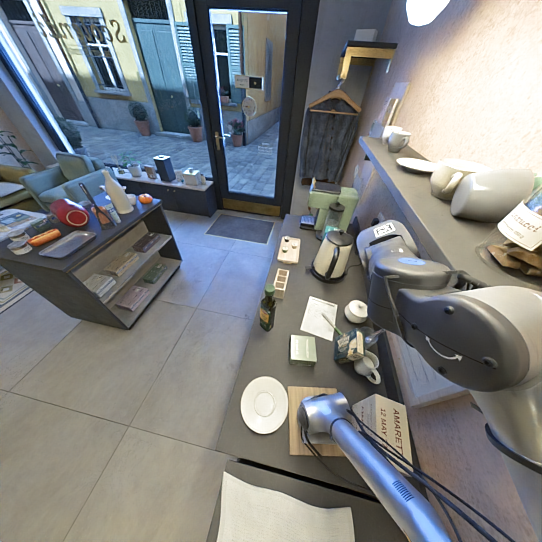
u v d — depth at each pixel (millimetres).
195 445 1140
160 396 1302
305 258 1047
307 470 473
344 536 404
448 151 551
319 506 434
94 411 1224
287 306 816
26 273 1155
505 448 120
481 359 115
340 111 1666
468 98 513
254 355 663
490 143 425
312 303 834
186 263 2229
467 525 335
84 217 1257
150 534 912
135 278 1844
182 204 2892
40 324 1608
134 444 1127
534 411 110
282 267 985
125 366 1420
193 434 1174
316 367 647
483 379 116
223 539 392
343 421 382
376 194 1039
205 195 2709
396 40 1177
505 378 107
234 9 1707
